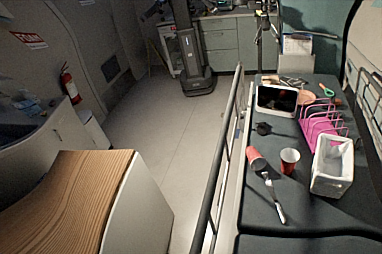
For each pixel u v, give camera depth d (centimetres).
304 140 105.6
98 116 271.1
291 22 145.7
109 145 233.3
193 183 185.2
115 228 88.3
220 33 272.1
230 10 267.3
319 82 142.0
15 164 114.5
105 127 268.4
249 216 81.4
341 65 169.3
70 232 78.6
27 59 166.6
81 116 200.0
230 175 185.6
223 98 276.5
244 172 97.5
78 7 206.3
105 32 261.4
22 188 118.3
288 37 143.2
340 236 67.2
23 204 94.2
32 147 120.2
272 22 247.3
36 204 92.6
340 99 125.4
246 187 91.0
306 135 105.5
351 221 69.9
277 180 91.2
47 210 88.8
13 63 160.8
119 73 306.1
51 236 78.6
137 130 253.2
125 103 304.9
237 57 290.7
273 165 97.3
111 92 292.1
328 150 89.4
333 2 124.5
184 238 150.9
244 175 96.1
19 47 164.6
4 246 81.0
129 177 104.2
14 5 169.2
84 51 228.4
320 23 138.1
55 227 81.3
